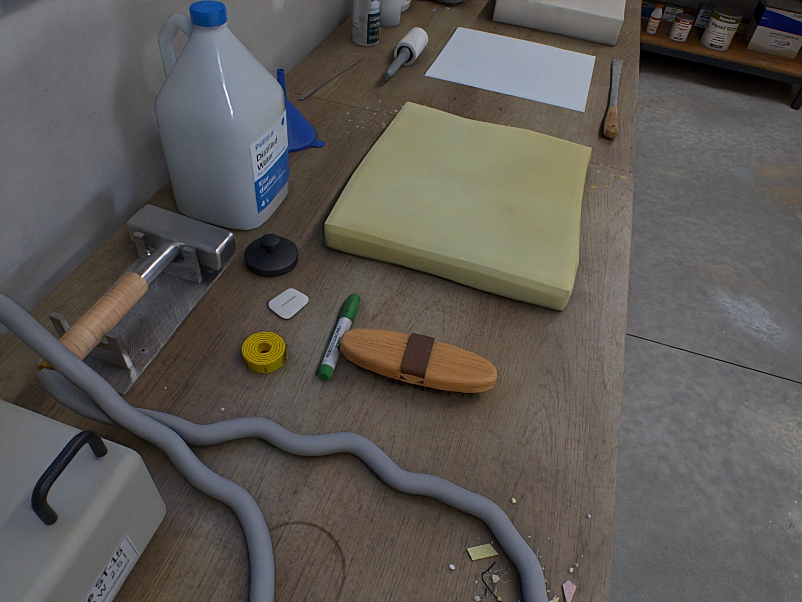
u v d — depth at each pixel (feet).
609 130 3.699
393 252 2.672
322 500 1.918
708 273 7.289
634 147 3.710
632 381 5.978
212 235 2.508
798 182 9.049
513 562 1.794
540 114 3.913
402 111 3.454
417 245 2.634
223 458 1.993
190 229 2.515
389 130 3.304
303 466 1.997
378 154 3.100
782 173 9.199
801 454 5.508
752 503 5.109
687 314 6.738
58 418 2.043
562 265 2.595
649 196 8.391
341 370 2.295
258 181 2.686
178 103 2.433
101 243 2.793
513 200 2.939
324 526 1.857
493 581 1.769
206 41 2.349
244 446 2.031
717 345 6.430
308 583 1.732
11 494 1.416
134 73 2.679
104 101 2.547
